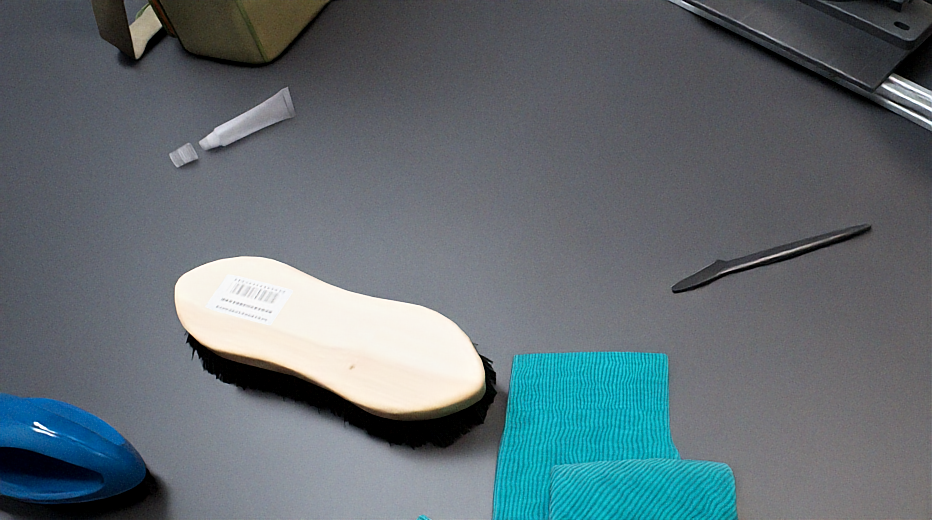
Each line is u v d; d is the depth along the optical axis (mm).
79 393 458
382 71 646
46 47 702
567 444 424
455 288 499
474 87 626
